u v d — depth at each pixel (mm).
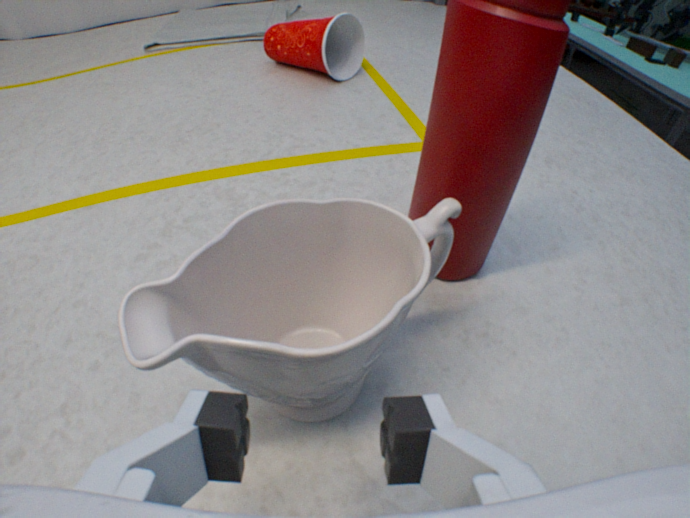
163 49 512
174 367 183
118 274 220
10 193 271
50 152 315
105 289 212
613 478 51
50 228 244
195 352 107
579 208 292
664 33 1531
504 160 165
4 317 190
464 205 187
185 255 234
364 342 109
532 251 253
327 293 183
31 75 470
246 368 114
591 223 280
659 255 261
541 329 210
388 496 148
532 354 199
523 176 315
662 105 3241
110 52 522
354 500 147
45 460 141
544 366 194
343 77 424
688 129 2857
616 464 153
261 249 153
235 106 371
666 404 174
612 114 456
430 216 149
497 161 165
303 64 419
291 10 649
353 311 185
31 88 433
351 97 393
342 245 167
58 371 172
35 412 155
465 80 146
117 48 535
